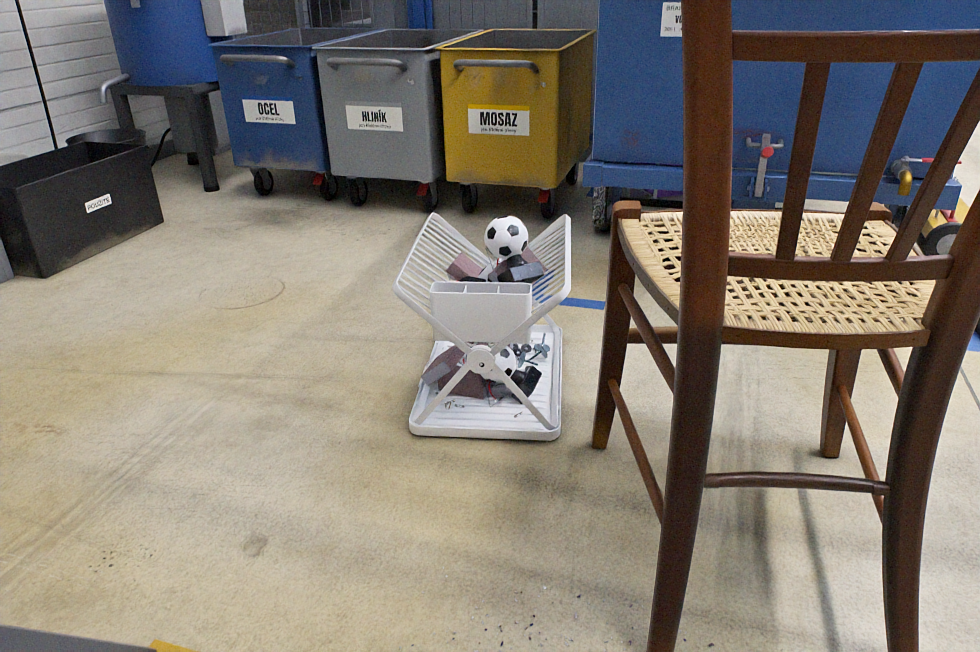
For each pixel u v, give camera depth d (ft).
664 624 2.948
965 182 8.942
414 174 7.941
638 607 3.298
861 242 3.292
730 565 3.508
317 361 5.370
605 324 3.926
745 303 2.770
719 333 2.576
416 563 3.568
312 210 8.564
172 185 9.655
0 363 5.455
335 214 8.412
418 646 3.140
